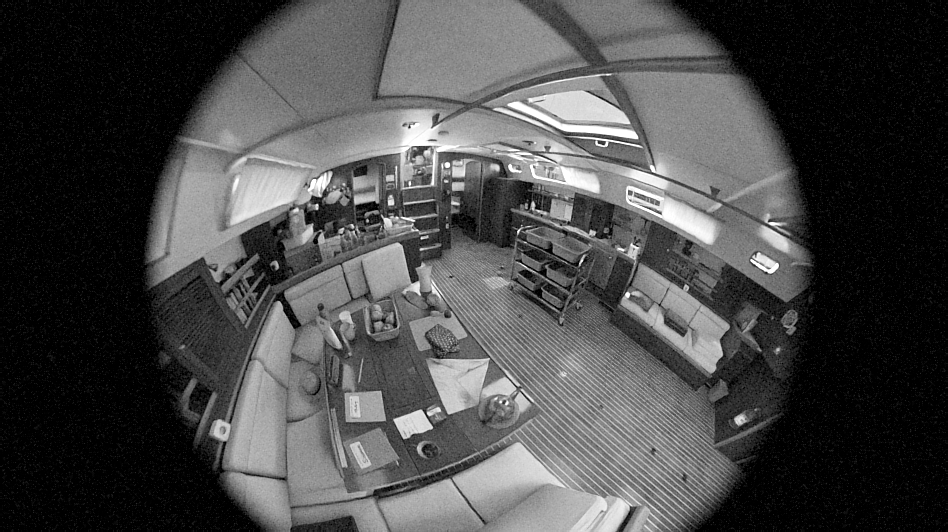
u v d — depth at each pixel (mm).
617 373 1428
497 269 3314
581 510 157
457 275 3072
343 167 2044
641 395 1090
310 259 1234
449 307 1304
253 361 380
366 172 2845
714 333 844
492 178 3722
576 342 1905
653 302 1725
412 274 2255
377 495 335
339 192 2099
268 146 290
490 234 4328
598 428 945
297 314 1089
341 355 807
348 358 805
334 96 283
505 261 3600
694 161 342
